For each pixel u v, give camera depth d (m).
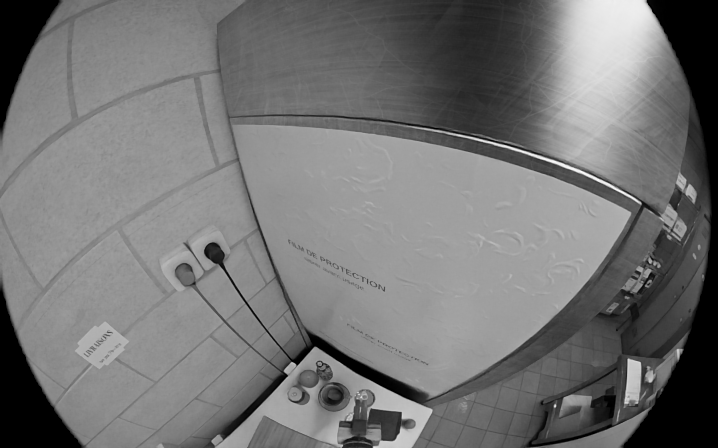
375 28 0.150
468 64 0.128
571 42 0.065
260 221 0.492
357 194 0.267
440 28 0.123
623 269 0.094
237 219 0.485
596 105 0.076
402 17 0.132
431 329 0.325
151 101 0.233
